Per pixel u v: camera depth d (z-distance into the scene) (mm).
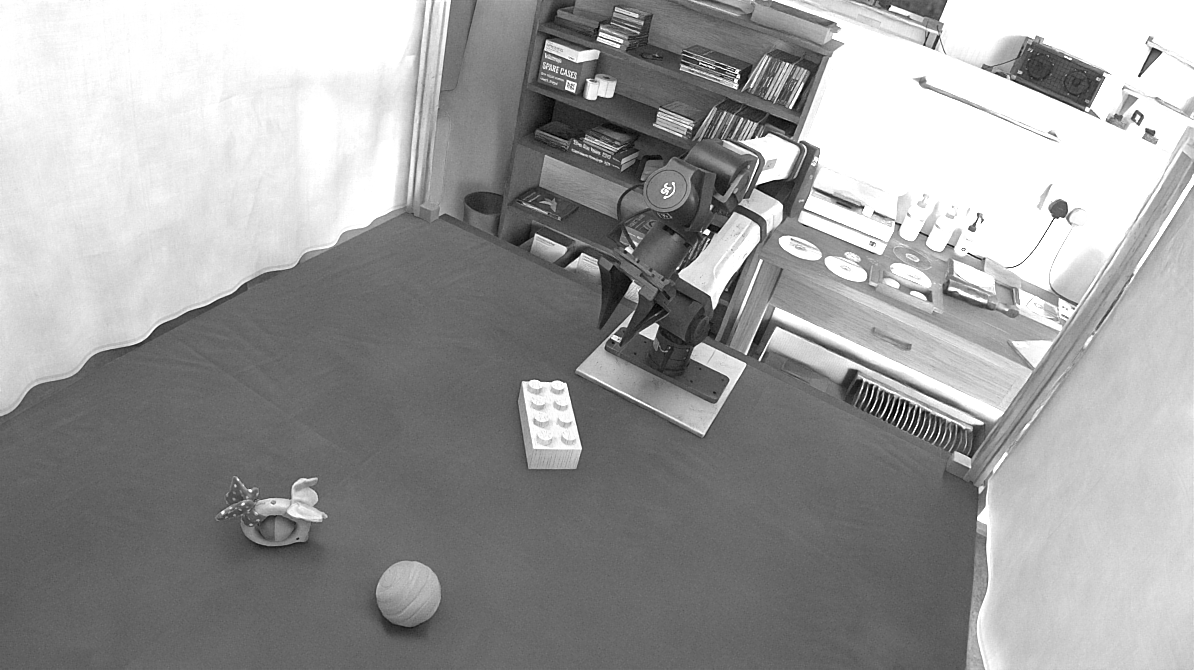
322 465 828
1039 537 815
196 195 904
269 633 647
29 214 692
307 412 890
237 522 736
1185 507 555
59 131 695
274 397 896
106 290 838
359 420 901
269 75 925
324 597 693
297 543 735
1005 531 929
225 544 710
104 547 665
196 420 832
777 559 872
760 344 2458
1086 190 1872
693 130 2121
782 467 1013
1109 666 541
